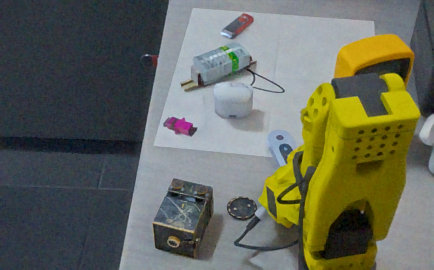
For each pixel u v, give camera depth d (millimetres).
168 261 634
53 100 1618
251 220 622
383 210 462
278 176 603
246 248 608
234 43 831
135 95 1591
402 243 646
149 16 1428
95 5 1416
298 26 907
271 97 802
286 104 793
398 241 648
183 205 630
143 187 701
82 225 1608
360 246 492
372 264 509
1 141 1818
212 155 734
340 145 402
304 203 457
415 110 397
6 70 1560
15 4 1427
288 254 638
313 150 447
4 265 1527
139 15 1427
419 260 632
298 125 767
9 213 1637
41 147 1800
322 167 436
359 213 493
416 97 800
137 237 654
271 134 740
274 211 565
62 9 1428
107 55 1510
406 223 664
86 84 1576
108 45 1490
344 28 903
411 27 903
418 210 675
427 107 754
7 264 1529
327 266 497
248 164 724
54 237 1583
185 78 830
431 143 688
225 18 923
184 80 827
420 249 641
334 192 435
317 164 459
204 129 763
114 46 1491
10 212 1639
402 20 915
